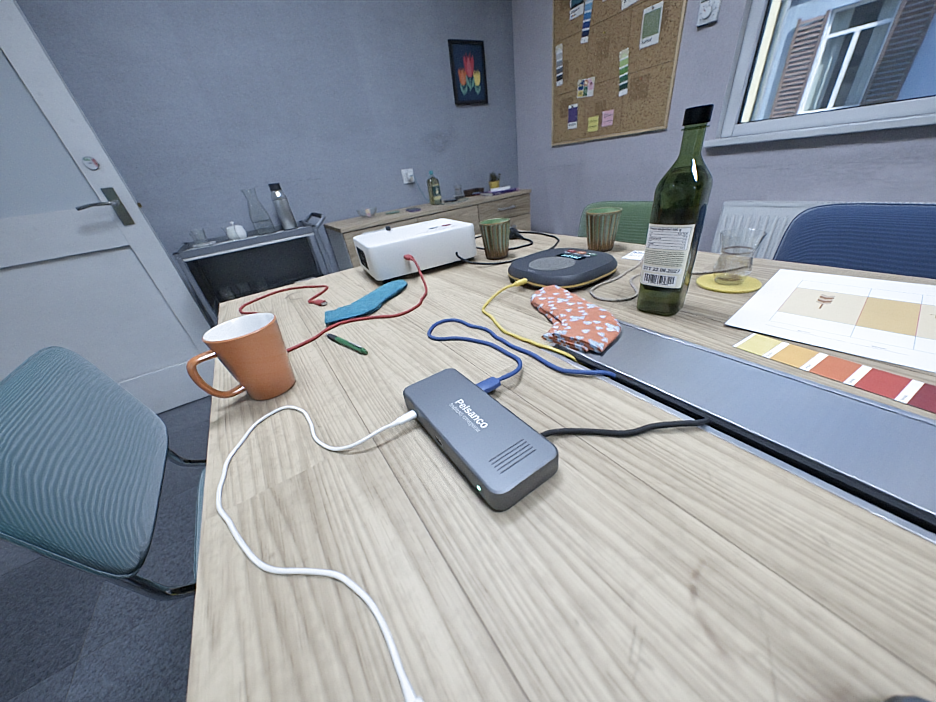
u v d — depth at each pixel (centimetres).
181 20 146.9
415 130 218.0
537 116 238.7
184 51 150.7
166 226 169.1
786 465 26.7
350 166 204.9
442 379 39.2
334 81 184.8
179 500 126.2
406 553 24.5
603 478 27.9
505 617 20.4
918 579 19.5
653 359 41.7
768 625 18.5
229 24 155.2
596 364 42.8
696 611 19.5
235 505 30.3
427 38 202.0
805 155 138.4
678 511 24.7
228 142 170.2
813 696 16.1
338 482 31.1
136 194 159.1
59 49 132.5
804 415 31.0
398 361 49.4
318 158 194.2
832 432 29.0
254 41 161.8
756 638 18.1
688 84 161.2
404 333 57.7
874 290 49.9
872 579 19.7
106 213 140.9
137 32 141.5
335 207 208.8
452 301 68.2
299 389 46.1
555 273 65.0
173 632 87.6
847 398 32.1
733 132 157.7
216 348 39.1
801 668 16.9
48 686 80.8
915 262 63.1
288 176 189.5
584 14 186.4
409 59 200.9
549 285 64.3
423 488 29.3
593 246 85.2
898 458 26.1
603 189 218.3
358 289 83.6
